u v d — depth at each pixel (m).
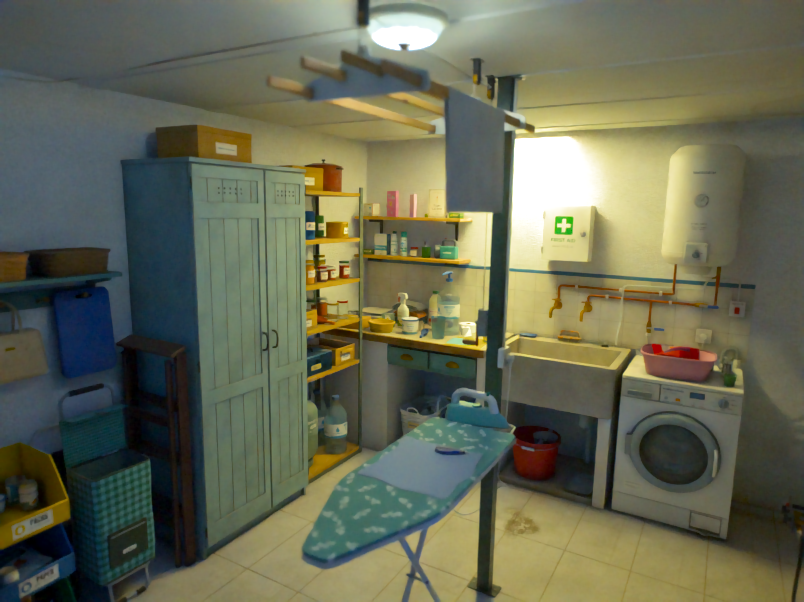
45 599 2.525
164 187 2.629
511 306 4.121
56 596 2.467
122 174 2.776
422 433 2.255
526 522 3.250
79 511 2.447
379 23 1.536
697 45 1.820
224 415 2.849
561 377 3.389
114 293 2.812
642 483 3.267
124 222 2.822
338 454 3.992
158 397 2.797
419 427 2.317
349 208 4.464
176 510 2.745
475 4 1.492
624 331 3.741
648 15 1.553
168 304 2.728
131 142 2.814
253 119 3.497
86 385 2.733
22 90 2.368
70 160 2.565
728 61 2.004
